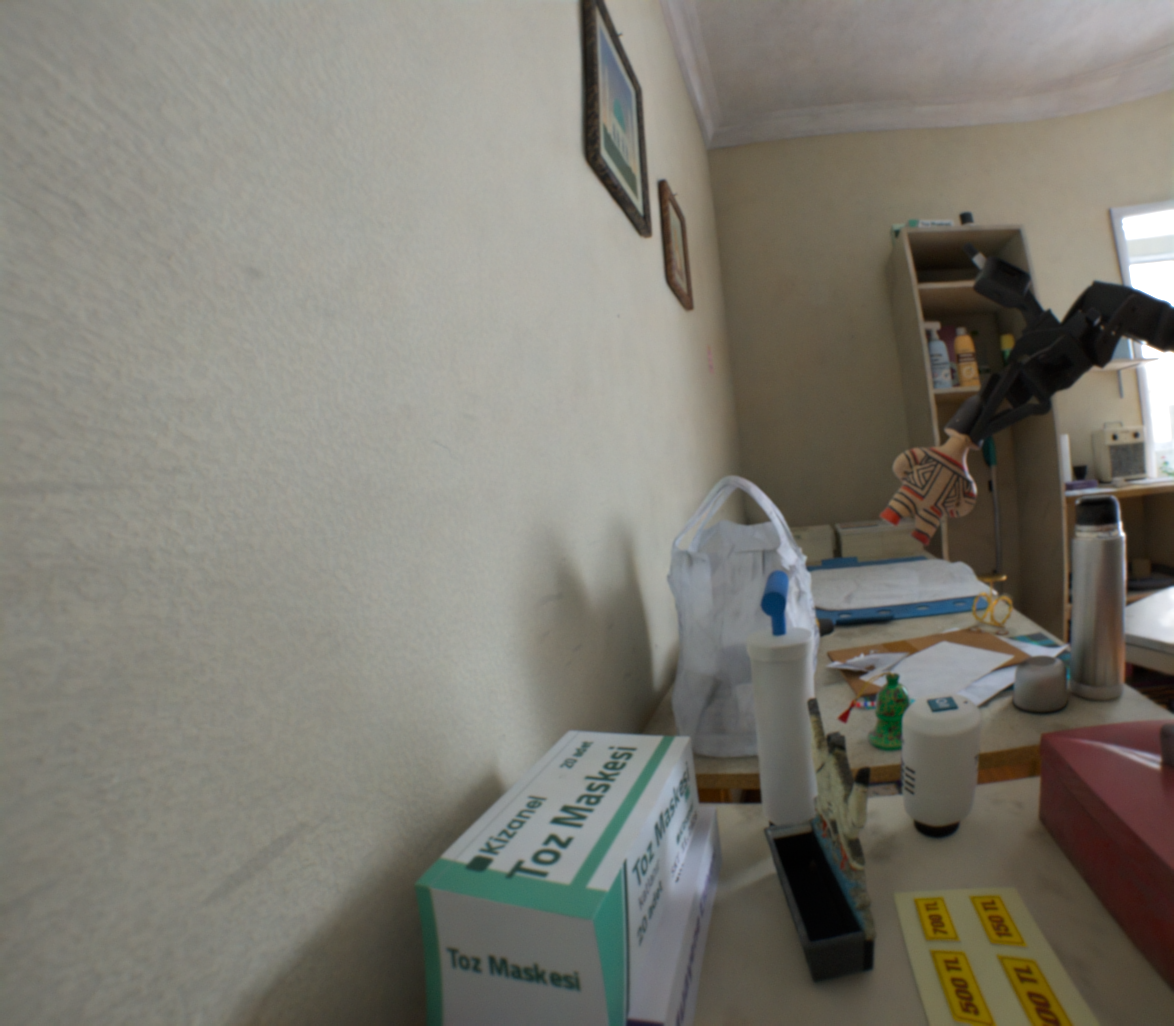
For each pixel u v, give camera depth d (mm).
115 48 178
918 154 2176
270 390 213
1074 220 2054
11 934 145
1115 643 539
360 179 270
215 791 174
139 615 158
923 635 938
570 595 554
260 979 189
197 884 171
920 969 267
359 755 240
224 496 187
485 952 205
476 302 414
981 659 753
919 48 1757
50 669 144
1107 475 1905
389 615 287
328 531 247
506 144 458
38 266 151
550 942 197
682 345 1296
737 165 2329
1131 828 260
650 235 972
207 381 183
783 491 2336
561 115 598
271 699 197
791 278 2304
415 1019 252
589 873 223
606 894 208
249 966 186
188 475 174
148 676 160
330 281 251
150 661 160
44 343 149
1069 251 2066
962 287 1771
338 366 260
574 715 521
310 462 237
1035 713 555
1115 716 506
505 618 422
